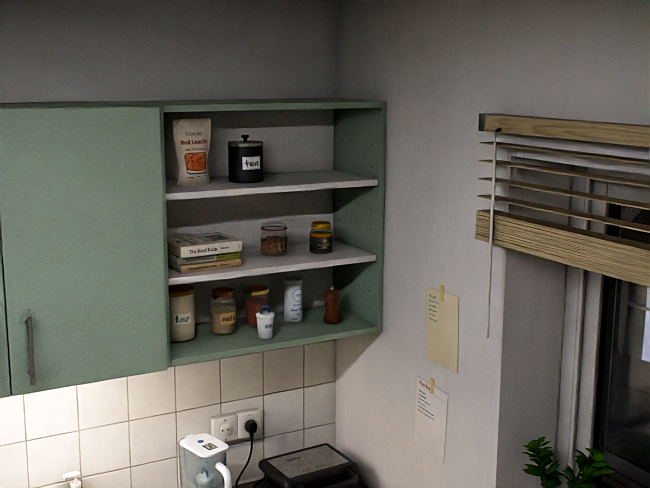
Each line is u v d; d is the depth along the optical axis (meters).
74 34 2.354
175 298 2.444
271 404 2.846
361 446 2.837
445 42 2.248
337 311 2.661
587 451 2.224
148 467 2.675
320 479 2.653
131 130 2.139
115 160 2.133
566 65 1.877
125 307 2.212
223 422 2.740
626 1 1.719
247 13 2.580
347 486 2.634
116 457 2.618
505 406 2.195
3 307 2.067
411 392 2.540
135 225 2.186
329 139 2.767
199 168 2.400
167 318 2.304
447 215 2.306
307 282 2.821
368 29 2.573
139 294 2.224
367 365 2.755
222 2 2.537
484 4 2.098
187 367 2.678
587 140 1.765
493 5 2.069
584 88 1.837
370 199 2.607
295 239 2.772
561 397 2.269
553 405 2.277
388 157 2.538
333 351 2.926
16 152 2.019
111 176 2.135
